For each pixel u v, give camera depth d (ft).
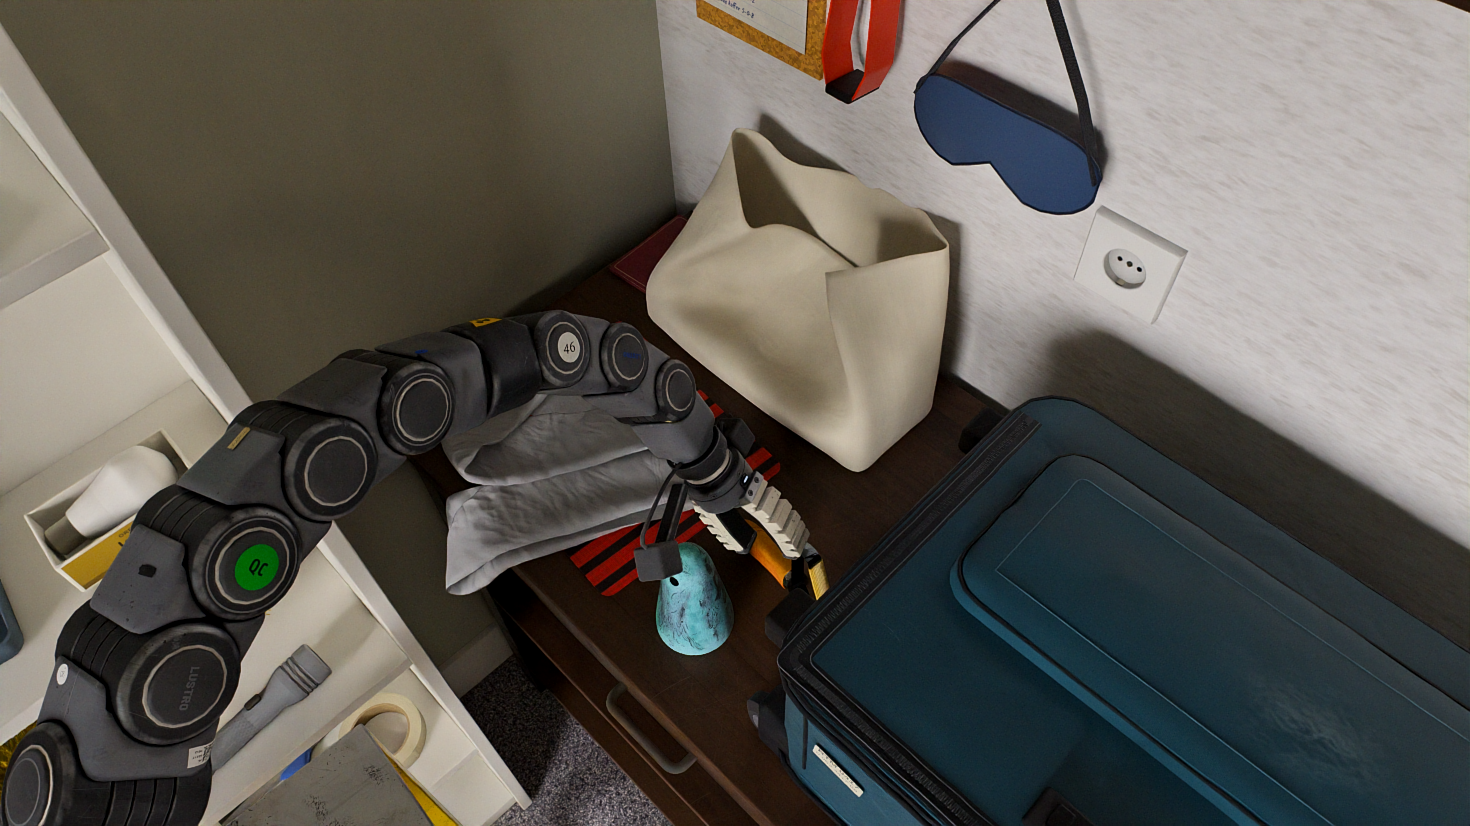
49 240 1.779
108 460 2.539
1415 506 2.453
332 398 1.491
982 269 3.135
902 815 2.084
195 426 2.828
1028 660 2.139
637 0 3.482
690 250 3.394
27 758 1.249
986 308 3.232
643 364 2.062
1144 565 2.209
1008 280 3.077
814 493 3.250
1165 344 2.759
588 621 2.984
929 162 3.022
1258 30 2.049
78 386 2.685
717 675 2.866
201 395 2.901
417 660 3.437
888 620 2.205
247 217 2.850
